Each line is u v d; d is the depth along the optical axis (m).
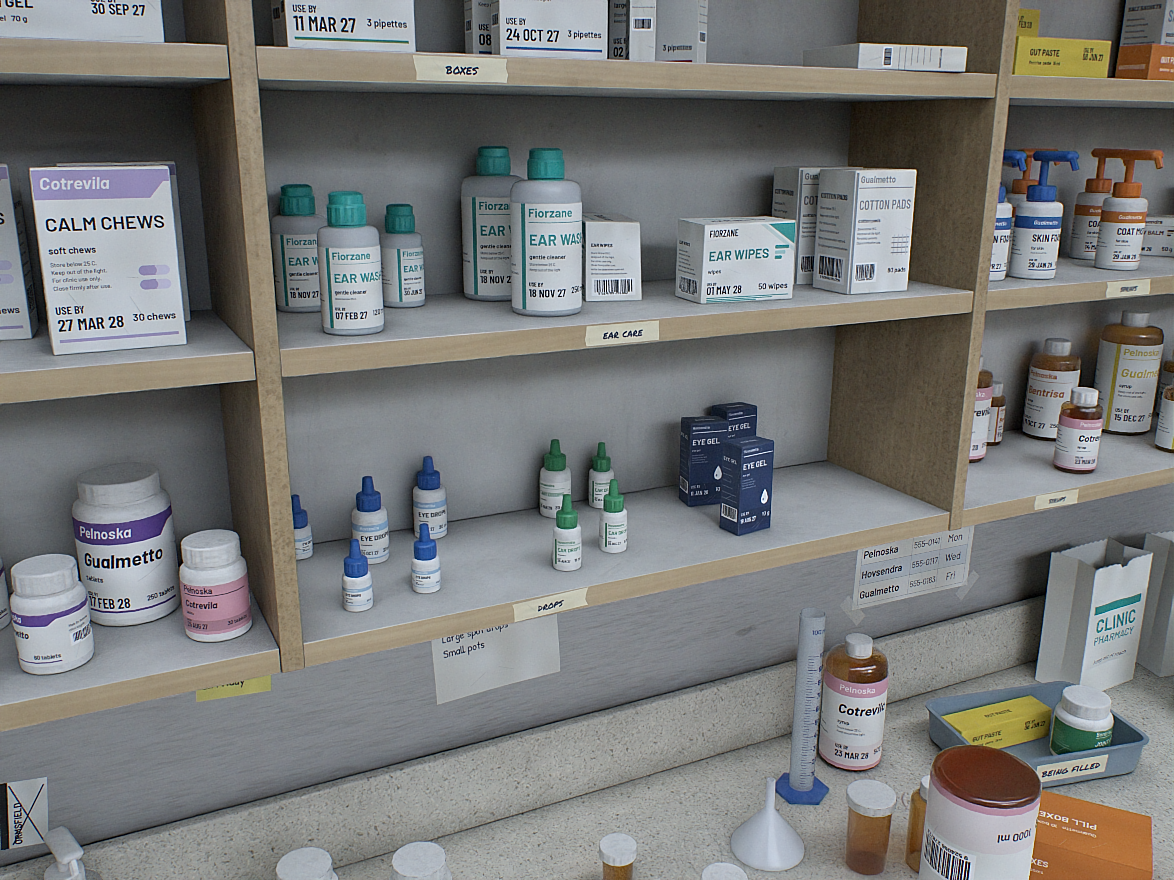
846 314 1.020
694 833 1.210
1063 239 1.426
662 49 1.019
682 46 1.009
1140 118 1.433
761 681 1.361
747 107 1.154
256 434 0.816
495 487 1.134
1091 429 1.269
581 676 1.259
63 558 0.813
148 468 0.892
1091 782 1.309
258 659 0.840
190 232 0.933
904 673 1.481
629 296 1.014
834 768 1.334
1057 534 1.592
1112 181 1.440
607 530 1.032
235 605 0.854
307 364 0.798
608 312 0.950
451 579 0.976
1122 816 1.145
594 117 1.076
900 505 1.176
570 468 1.170
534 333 0.876
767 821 1.165
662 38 1.016
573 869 1.150
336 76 0.754
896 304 1.045
